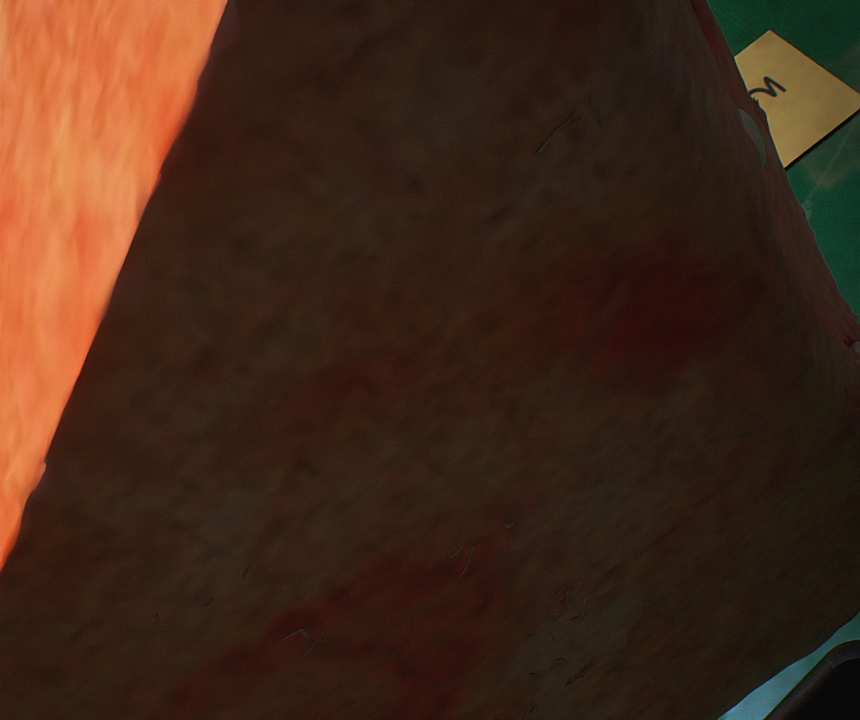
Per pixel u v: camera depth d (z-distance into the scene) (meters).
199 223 0.075
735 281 0.099
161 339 0.079
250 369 0.083
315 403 0.088
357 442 0.091
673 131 0.086
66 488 0.082
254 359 0.083
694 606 0.129
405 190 0.079
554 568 0.111
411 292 0.084
